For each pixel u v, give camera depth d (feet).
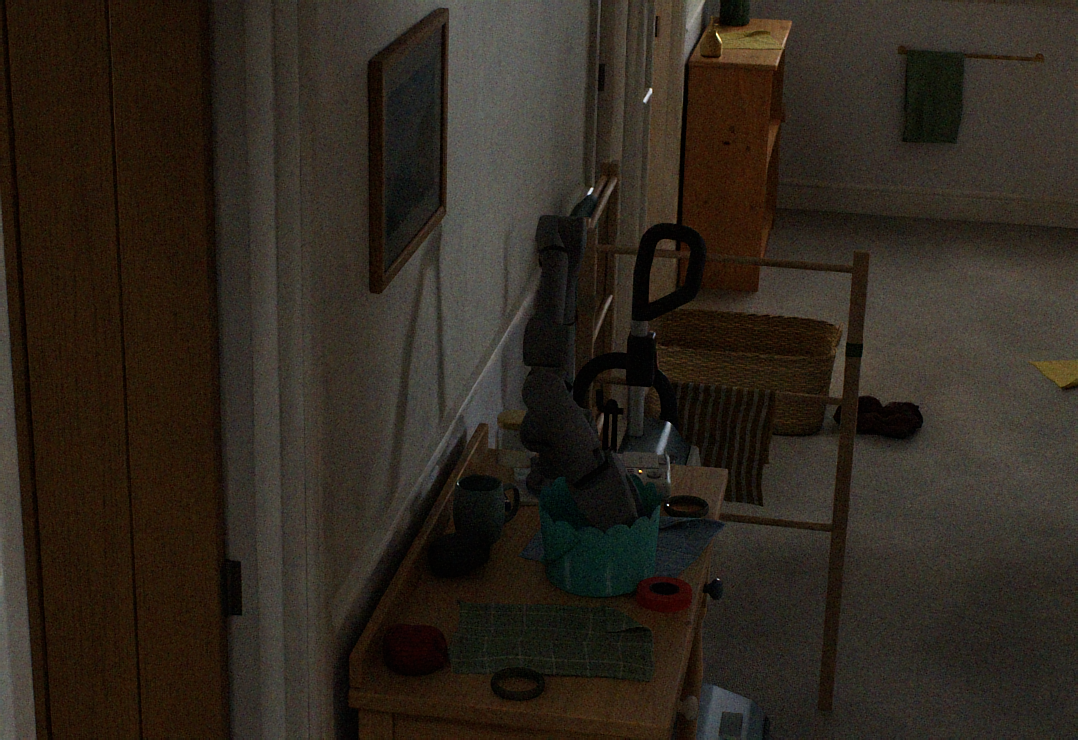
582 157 15.747
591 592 10.190
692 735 12.227
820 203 27.106
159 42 7.823
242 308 8.280
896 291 23.920
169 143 7.953
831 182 27.016
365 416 9.458
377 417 9.697
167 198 8.029
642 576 10.251
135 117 7.936
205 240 8.066
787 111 26.825
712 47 23.054
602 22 18.573
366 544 9.686
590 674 9.435
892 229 26.404
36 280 8.224
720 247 23.676
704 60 22.967
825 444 19.364
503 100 12.260
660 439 13.193
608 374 16.086
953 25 26.099
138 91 7.899
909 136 26.467
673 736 13.574
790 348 20.414
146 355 8.266
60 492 8.530
